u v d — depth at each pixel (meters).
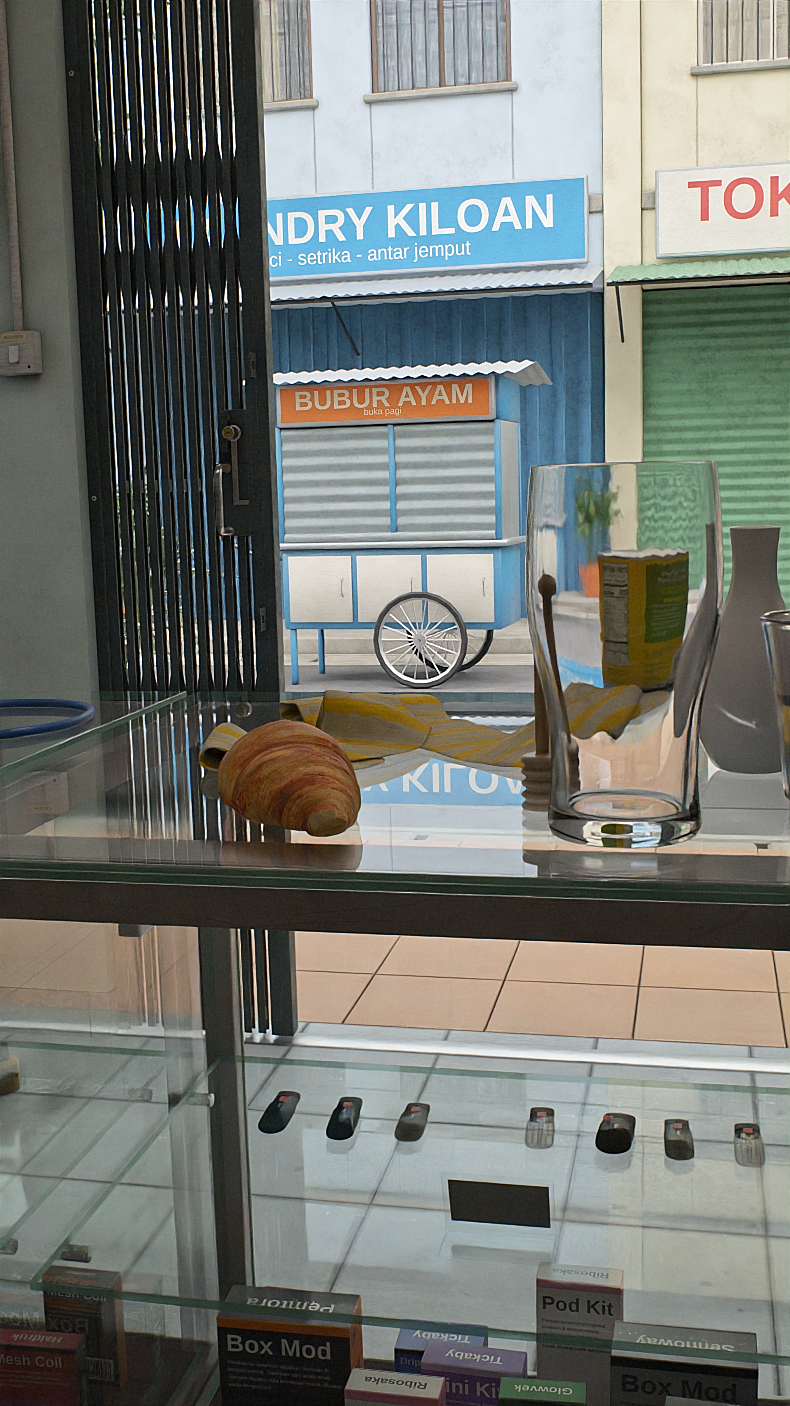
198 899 0.585
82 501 2.753
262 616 2.727
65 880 0.597
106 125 2.665
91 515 2.781
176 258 2.684
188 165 2.653
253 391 2.676
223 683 2.805
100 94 2.659
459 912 0.562
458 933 0.563
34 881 0.600
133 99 2.647
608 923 0.550
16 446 2.750
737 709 0.713
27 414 2.736
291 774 0.638
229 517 2.722
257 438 2.688
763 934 0.538
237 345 2.678
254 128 2.601
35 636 2.801
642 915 0.547
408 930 0.568
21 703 1.039
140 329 2.710
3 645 2.819
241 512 2.716
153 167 2.658
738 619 0.720
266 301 2.656
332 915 0.574
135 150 2.661
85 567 2.768
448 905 0.563
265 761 0.649
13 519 2.774
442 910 0.563
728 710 0.716
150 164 2.659
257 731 0.670
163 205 2.665
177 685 2.802
